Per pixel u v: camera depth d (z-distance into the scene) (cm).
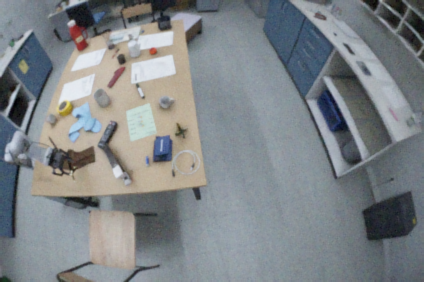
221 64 228.6
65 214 138.6
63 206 142.2
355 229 132.4
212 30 268.8
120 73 116.1
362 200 145.8
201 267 125.5
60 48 271.4
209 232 139.7
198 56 236.1
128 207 147.4
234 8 313.9
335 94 147.2
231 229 140.8
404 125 84.5
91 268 117.1
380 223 110.3
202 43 250.7
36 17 208.2
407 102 96.0
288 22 185.9
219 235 138.5
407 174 102.0
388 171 127.9
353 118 134.6
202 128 184.6
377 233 111.5
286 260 125.9
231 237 137.6
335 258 121.4
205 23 280.1
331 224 137.8
